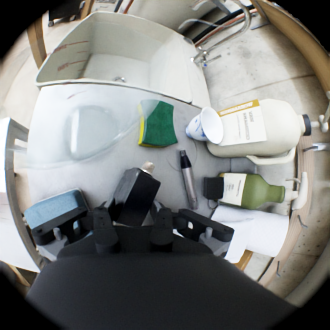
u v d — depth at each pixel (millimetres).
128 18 181
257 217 214
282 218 162
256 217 216
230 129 221
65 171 128
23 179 439
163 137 192
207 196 267
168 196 230
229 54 295
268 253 142
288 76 133
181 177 249
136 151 194
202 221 79
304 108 128
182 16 220
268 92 226
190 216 90
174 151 239
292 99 157
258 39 141
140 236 58
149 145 192
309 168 137
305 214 131
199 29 359
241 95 322
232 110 213
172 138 203
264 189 197
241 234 185
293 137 115
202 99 361
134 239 54
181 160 234
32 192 88
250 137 181
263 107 150
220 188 269
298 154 170
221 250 55
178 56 348
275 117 131
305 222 130
